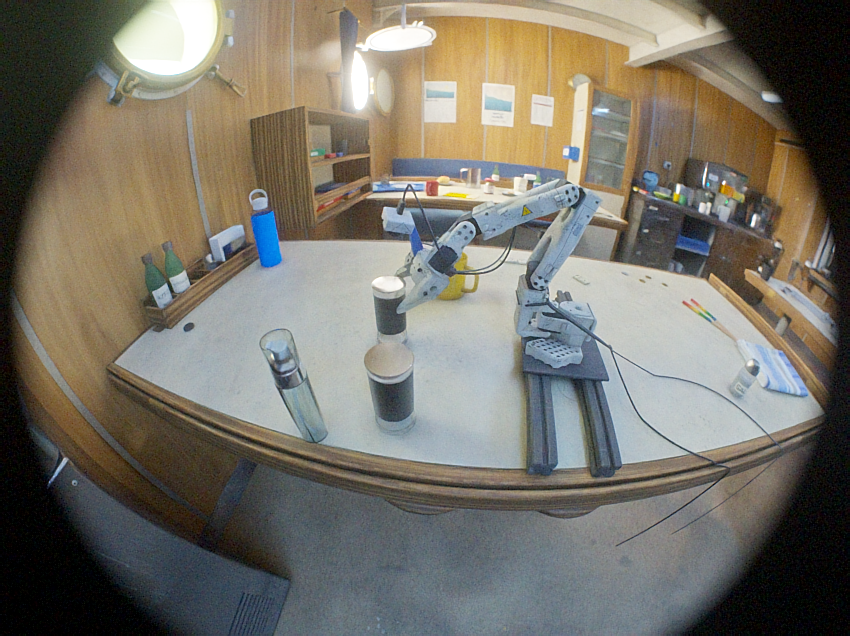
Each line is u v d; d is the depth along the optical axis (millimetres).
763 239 1620
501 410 367
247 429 323
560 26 1570
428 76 2099
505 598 572
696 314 566
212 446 732
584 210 288
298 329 516
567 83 1911
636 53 1437
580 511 466
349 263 771
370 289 646
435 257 347
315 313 562
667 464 258
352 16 976
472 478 285
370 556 708
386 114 2001
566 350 386
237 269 732
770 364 351
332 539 746
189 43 349
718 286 707
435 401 383
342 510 845
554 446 281
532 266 359
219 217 737
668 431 301
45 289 215
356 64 1496
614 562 598
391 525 810
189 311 559
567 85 1923
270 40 672
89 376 326
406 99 2253
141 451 447
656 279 740
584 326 371
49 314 227
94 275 339
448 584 630
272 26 642
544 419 320
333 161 1009
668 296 646
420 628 500
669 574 479
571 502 270
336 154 1205
